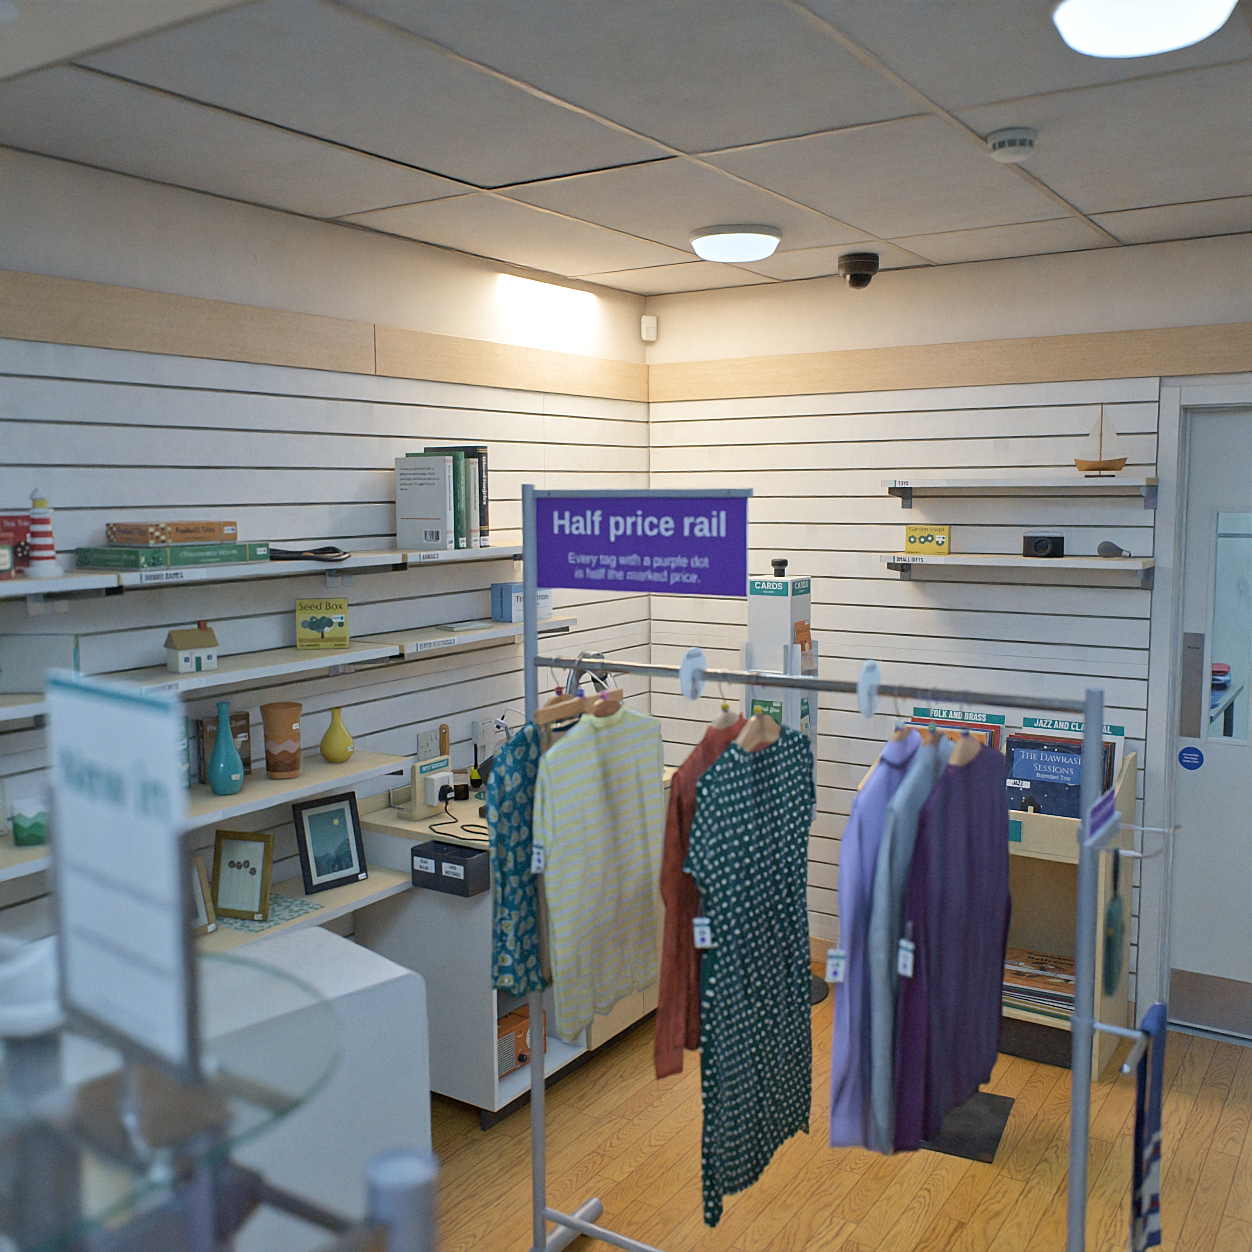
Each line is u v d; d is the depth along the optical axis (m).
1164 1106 3.704
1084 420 4.115
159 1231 1.096
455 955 3.563
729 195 3.277
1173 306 3.953
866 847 2.176
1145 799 4.126
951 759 2.205
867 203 3.383
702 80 2.350
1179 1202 3.209
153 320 3.070
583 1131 3.586
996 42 2.155
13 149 2.774
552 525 2.706
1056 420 4.163
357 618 3.727
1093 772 2.121
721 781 2.364
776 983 2.575
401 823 3.678
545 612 4.219
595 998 2.693
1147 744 4.106
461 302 4.071
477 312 4.141
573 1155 3.457
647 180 3.111
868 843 2.180
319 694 3.620
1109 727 4.135
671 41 2.146
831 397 4.591
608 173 3.040
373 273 3.731
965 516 4.361
